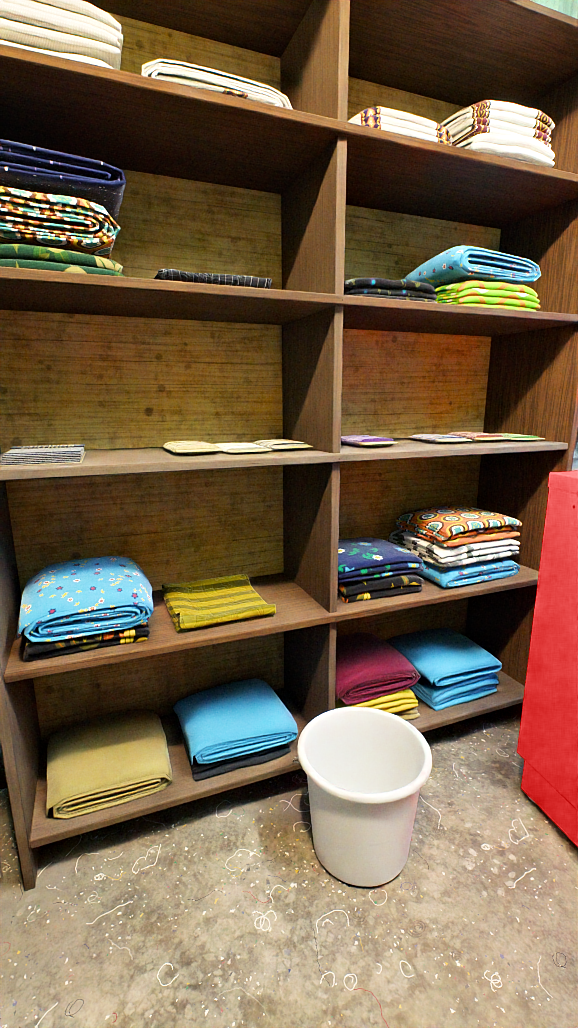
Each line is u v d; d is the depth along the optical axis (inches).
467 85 52.22
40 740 52.94
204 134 39.05
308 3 41.32
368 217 54.65
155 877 43.65
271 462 42.43
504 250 60.98
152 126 37.89
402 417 61.87
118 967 36.76
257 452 45.41
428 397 62.66
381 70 49.80
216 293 37.77
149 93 33.78
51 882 43.22
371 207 54.11
